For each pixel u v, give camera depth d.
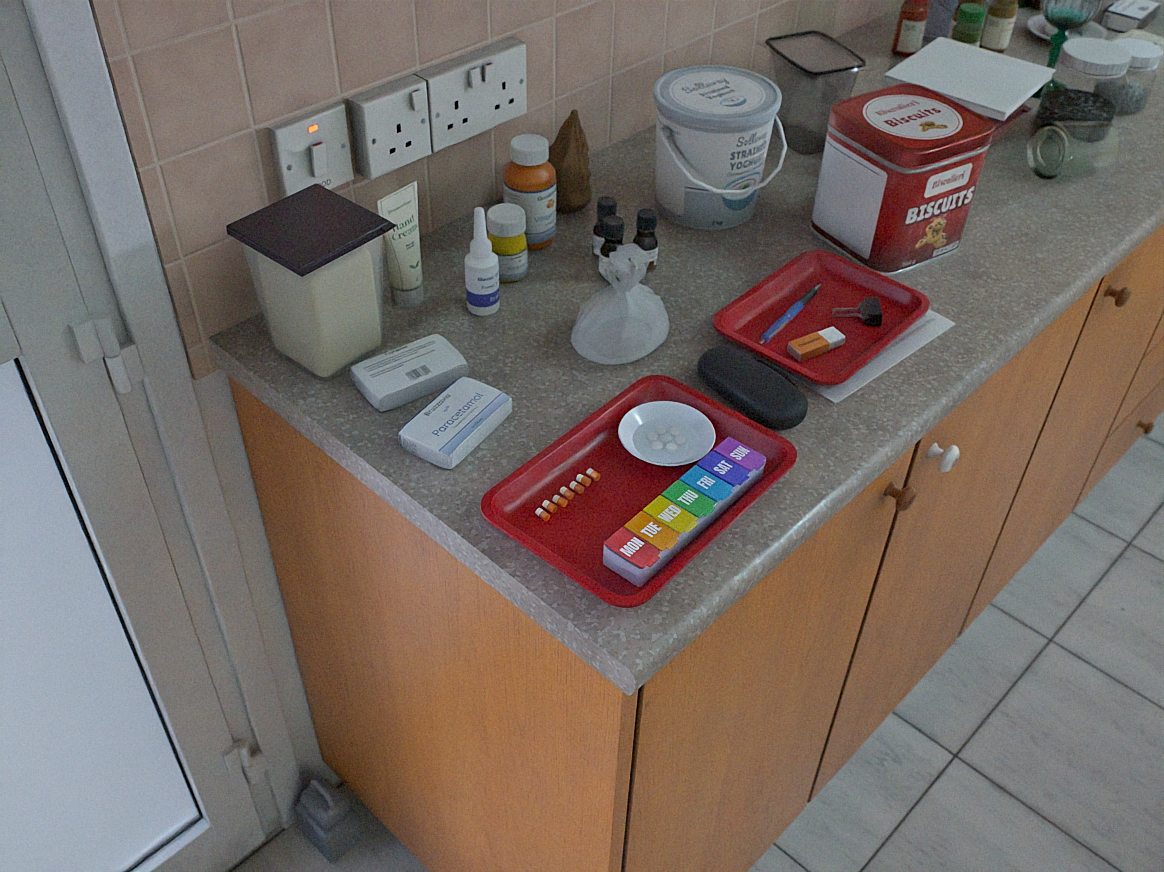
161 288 1.095
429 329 1.191
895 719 1.921
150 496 1.233
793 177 1.454
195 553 1.326
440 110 1.221
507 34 1.275
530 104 1.359
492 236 1.228
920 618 1.613
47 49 0.905
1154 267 1.612
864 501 1.140
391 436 1.062
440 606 1.100
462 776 1.297
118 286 1.059
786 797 1.544
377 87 1.173
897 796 1.811
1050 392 1.516
